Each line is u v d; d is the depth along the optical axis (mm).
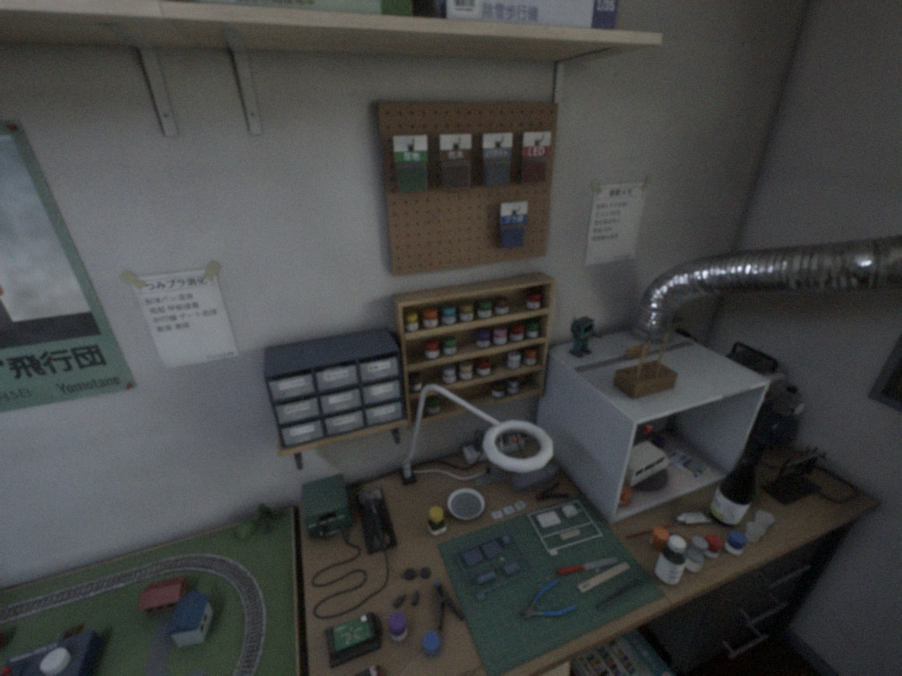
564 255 1142
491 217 998
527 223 1040
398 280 998
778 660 1398
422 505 1130
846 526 1171
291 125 787
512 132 928
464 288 1031
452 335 1117
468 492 1148
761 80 1128
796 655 1410
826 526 1047
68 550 990
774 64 1121
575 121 987
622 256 1214
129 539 1035
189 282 836
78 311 790
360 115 821
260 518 1065
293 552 1034
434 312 1015
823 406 1216
